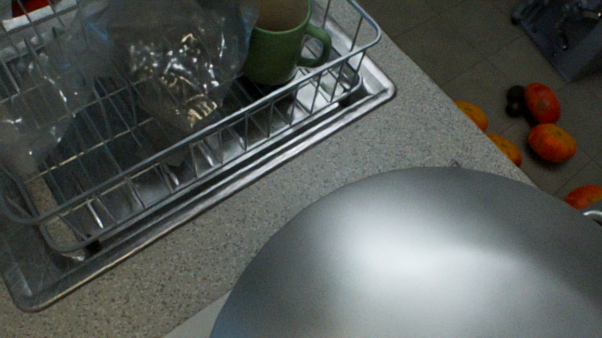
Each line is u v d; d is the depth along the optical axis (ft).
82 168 1.515
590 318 0.687
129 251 1.380
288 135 1.672
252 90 1.754
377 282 0.676
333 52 1.877
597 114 5.884
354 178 1.613
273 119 1.703
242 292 0.683
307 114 1.644
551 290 0.701
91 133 1.581
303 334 0.638
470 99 5.715
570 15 5.570
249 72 1.641
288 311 0.659
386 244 0.717
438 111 1.805
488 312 0.671
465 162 1.706
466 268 0.701
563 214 0.813
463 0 6.603
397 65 1.892
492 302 0.679
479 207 0.782
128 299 1.327
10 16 2.517
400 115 1.771
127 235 1.408
